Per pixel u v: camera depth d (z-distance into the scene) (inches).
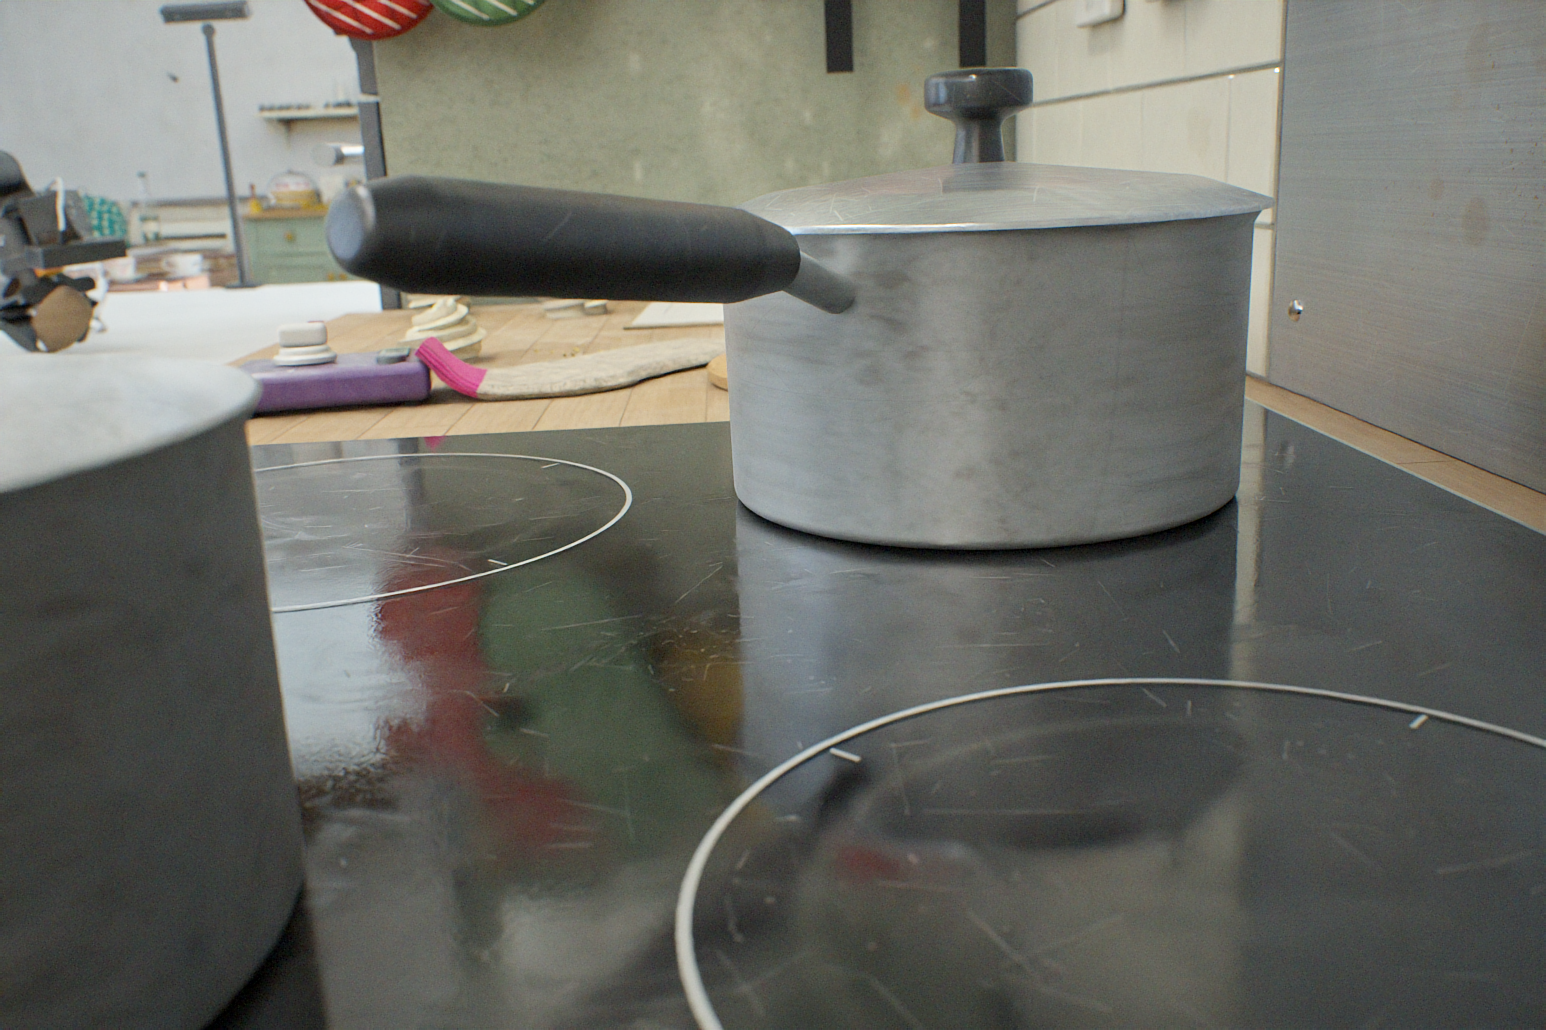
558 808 10.19
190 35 257.50
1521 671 11.94
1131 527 16.19
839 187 17.09
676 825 9.85
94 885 6.78
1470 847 9.07
